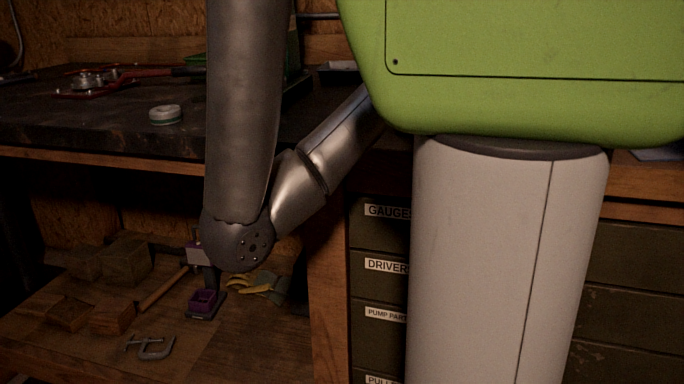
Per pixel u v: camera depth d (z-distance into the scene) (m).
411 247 0.342
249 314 1.333
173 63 1.479
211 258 0.429
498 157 0.242
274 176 0.453
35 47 1.751
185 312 1.350
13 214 1.766
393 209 0.684
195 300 1.383
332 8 1.314
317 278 0.777
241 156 0.387
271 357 1.171
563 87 0.225
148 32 1.554
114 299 1.353
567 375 0.696
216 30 0.352
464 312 0.290
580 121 0.228
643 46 0.205
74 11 1.623
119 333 1.291
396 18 0.242
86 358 1.221
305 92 0.977
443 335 0.311
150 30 1.548
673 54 0.202
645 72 0.208
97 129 0.789
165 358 1.208
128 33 1.583
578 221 0.254
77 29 1.650
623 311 0.627
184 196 1.794
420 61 0.246
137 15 1.542
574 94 0.224
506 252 0.260
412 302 0.348
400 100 0.260
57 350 1.254
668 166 0.524
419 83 0.252
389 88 0.260
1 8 1.731
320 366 0.859
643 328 0.627
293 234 1.686
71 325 1.303
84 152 0.860
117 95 1.063
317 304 0.801
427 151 0.284
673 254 0.575
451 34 0.234
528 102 0.234
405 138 0.664
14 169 2.081
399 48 0.247
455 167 0.262
